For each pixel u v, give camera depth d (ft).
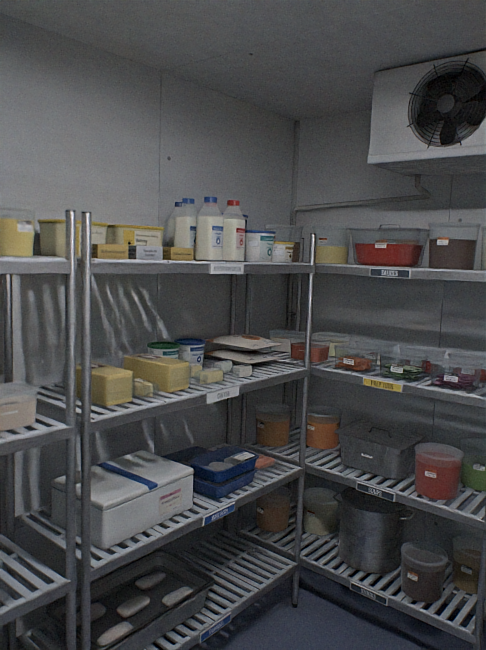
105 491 5.784
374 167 8.824
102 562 5.346
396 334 8.775
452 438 8.316
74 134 6.422
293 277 9.852
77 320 6.706
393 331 8.804
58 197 6.348
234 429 9.235
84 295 4.886
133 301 7.332
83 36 6.191
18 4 5.434
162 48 6.470
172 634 6.486
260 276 9.351
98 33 6.090
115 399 5.530
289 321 9.901
